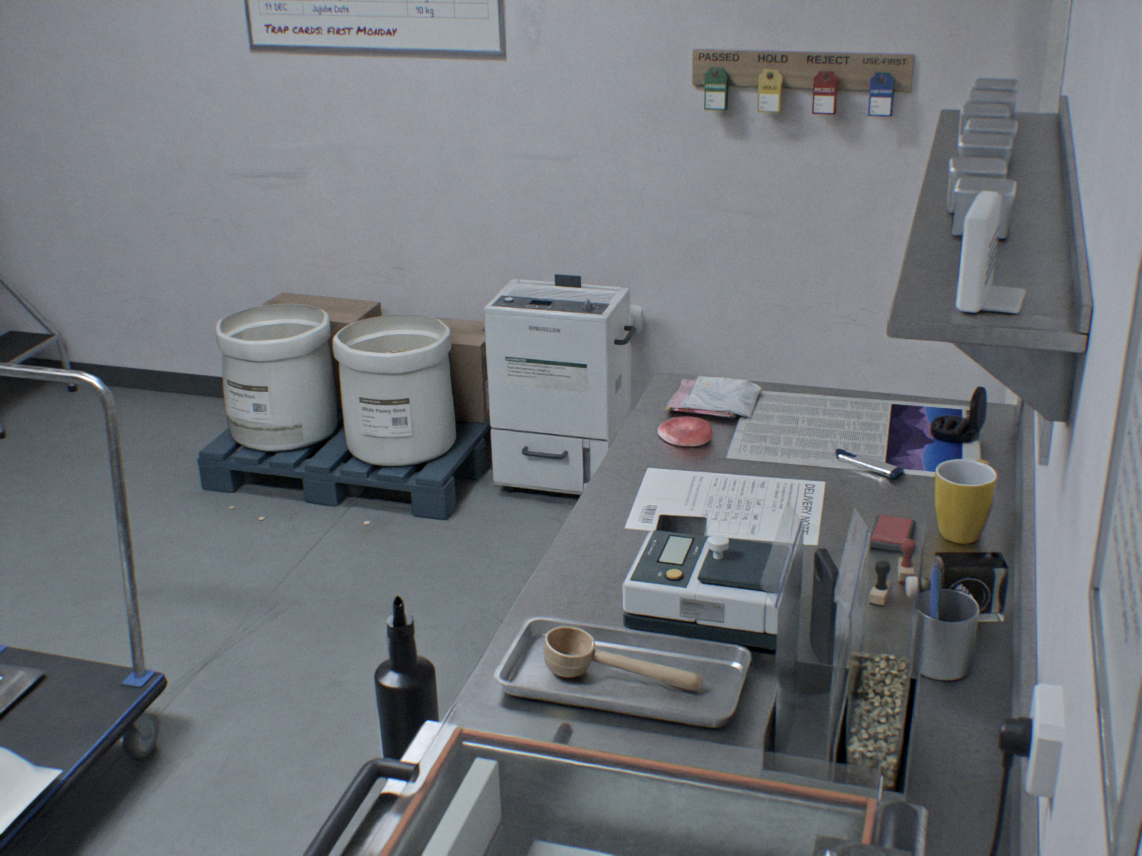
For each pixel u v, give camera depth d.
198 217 4.520
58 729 2.800
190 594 3.617
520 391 3.891
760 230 3.981
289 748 3.023
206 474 4.129
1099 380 1.235
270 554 3.797
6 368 2.788
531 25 3.929
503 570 3.686
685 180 3.985
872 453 2.349
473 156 4.147
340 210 4.355
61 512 4.052
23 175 4.654
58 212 4.674
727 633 1.821
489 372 3.895
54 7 4.355
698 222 4.026
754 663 1.801
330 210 4.366
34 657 3.037
